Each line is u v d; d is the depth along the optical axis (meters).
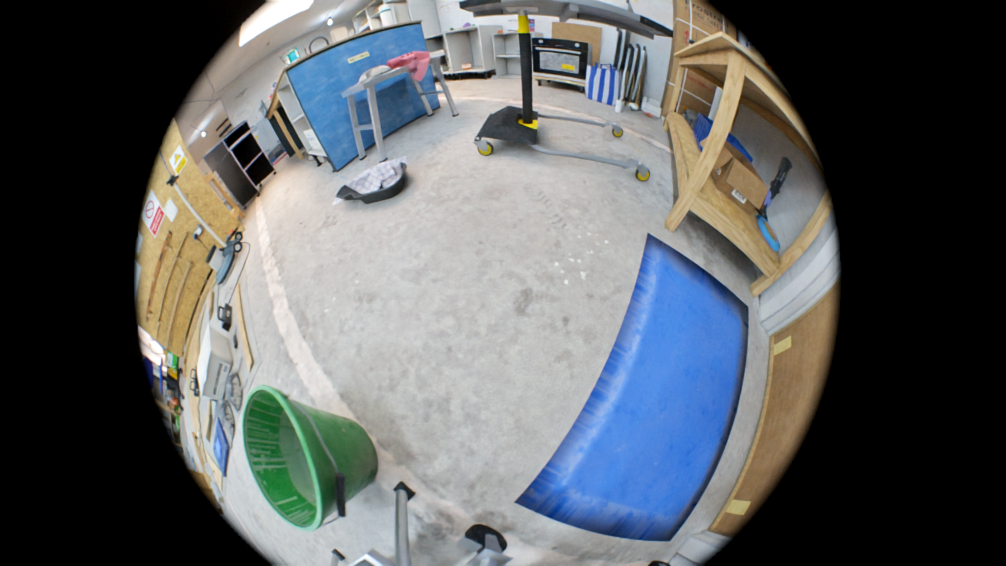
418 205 0.806
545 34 1.473
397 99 1.165
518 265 0.621
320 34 1.326
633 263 0.583
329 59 0.567
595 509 0.271
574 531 0.247
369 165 1.088
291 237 0.875
